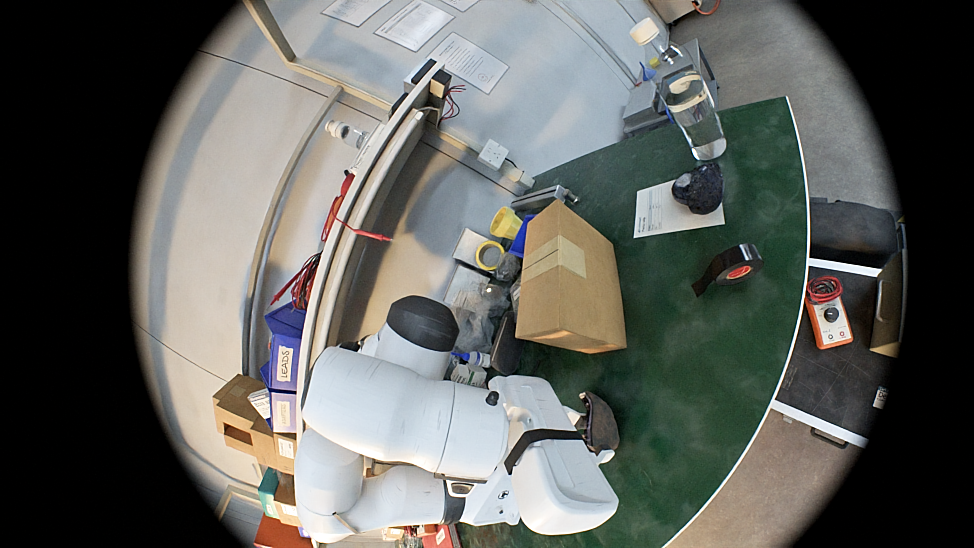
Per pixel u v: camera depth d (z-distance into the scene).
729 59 0.725
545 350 0.397
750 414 0.107
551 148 0.896
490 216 0.825
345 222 0.363
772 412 0.339
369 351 0.335
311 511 0.108
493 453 0.128
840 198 0.260
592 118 0.981
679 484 0.123
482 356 0.528
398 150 0.395
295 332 0.340
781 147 0.130
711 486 0.098
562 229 0.258
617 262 0.335
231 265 0.373
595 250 0.294
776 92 0.469
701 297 0.199
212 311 0.330
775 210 0.138
